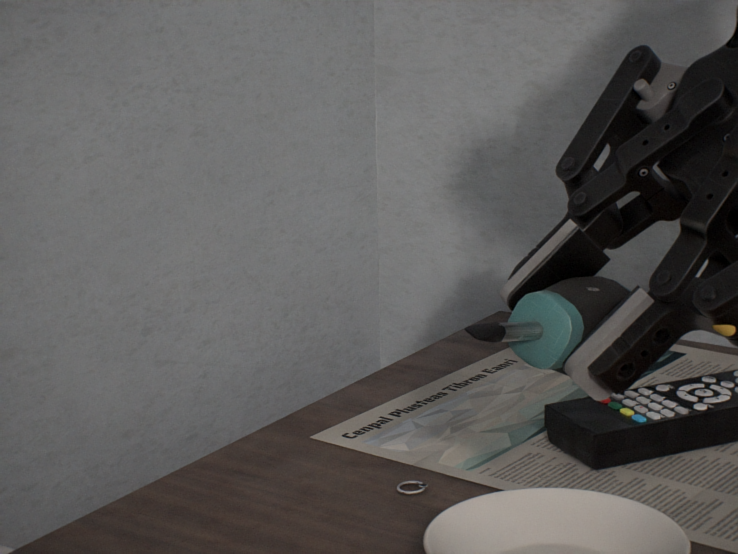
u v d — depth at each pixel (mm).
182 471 771
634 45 971
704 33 944
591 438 755
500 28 1020
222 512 721
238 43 951
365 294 1110
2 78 793
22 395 834
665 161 526
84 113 846
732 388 816
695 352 945
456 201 1070
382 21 1070
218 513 720
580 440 765
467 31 1035
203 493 744
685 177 516
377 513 717
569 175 549
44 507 859
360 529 700
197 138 930
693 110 516
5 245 809
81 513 886
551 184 1026
